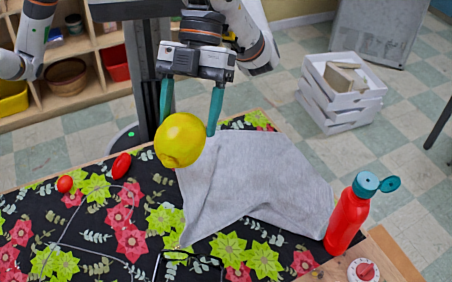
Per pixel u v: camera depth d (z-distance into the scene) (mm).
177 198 771
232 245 695
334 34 2485
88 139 1897
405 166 1828
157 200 765
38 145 1852
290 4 2715
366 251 688
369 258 677
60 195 761
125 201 760
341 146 1922
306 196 783
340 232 625
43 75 1949
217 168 834
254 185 802
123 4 852
